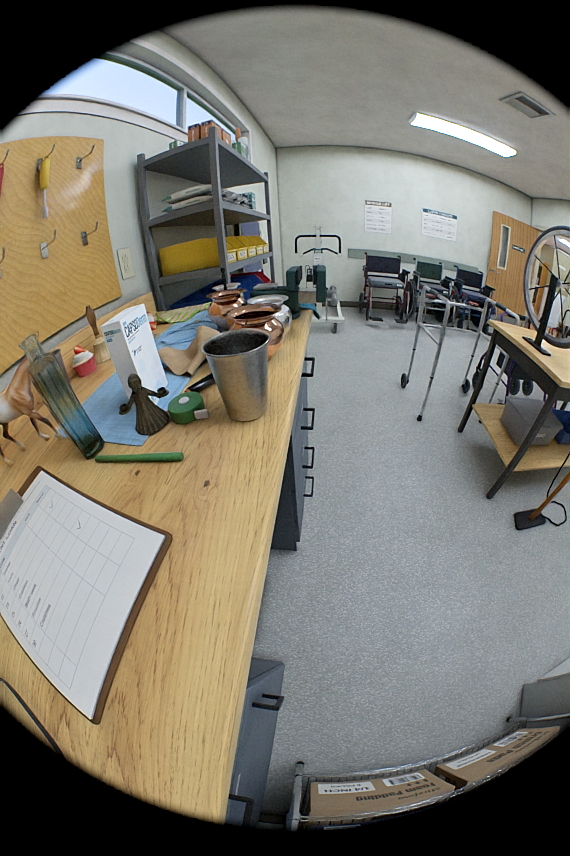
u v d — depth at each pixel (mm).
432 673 538
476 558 891
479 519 1046
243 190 1601
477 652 547
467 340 2882
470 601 741
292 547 1013
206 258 800
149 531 204
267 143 1933
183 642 132
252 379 292
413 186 2454
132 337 299
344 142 2072
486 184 2047
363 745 330
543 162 696
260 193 2057
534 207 1895
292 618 802
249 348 334
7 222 163
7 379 316
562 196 1096
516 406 1101
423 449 1463
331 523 1137
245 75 569
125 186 513
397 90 668
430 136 1388
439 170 2156
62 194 284
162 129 496
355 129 1627
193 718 80
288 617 805
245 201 944
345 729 407
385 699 492
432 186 2376
